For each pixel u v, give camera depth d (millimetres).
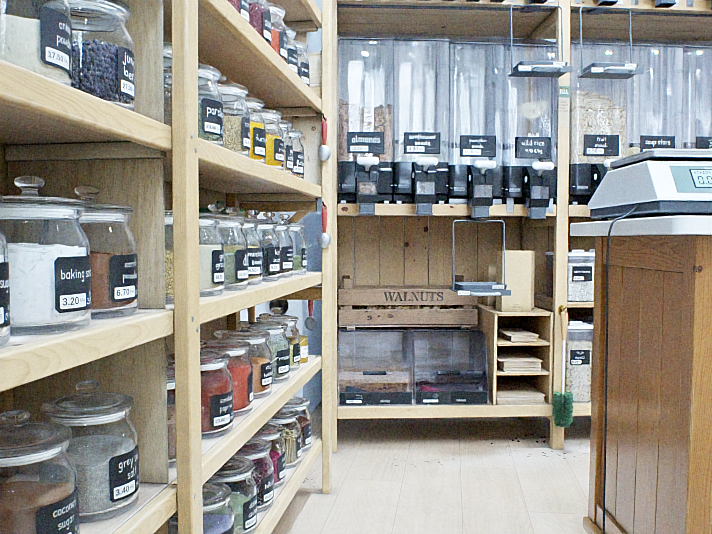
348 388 2581
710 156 1279
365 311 2737
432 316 2753
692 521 1141
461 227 2978
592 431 1623
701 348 1125
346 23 2752
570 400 2531
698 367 1127
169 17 1230
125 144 980
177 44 950
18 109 735
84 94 729
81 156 991
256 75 1677
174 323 972
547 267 3003
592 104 2621
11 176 1017
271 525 1520
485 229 2983
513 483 2216
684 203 1249
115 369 1009
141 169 987
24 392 1032
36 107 646
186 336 970
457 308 2777
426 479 2257
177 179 960
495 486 2190
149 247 991
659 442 1279
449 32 2868
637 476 1380
